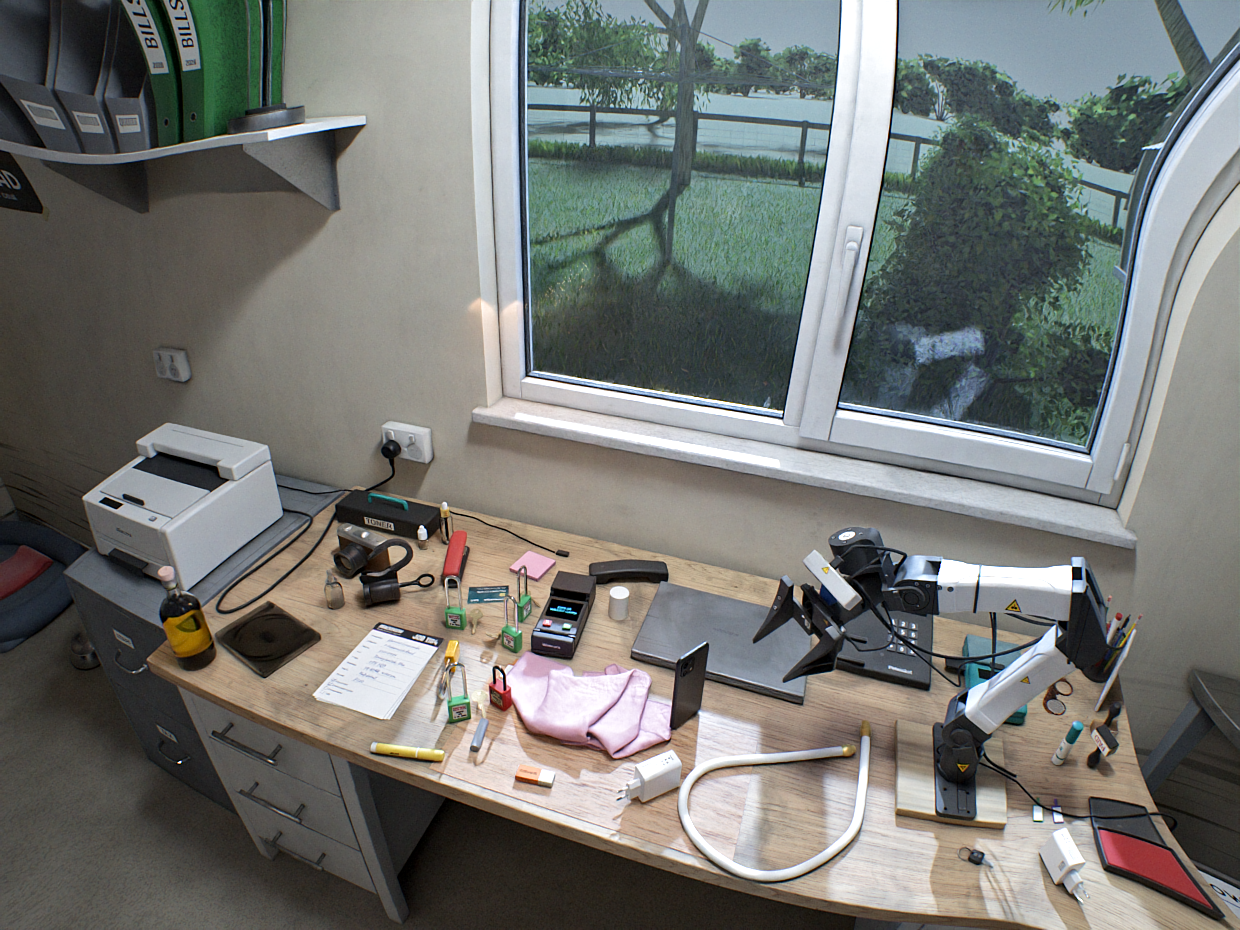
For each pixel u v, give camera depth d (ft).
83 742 6.128
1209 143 3.247
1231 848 5.105
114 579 4.983
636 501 5.362
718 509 5.161
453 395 5.436
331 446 6.106
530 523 5.807
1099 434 4.260
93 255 6.042
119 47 4.124
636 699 4.066
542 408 5.427
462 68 4.233
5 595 7.626
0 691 6.610
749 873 3.208
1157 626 4.424
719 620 4.682
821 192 4.259
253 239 5.339
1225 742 4.660
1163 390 3.787
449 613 4.562
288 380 5.905
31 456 8.223
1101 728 3.627
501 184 4.776
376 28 4.239
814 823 3.498
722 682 4.295
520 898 5.443
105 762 5.971
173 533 4.710
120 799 5.643
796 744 3.931
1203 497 3.905
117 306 6.223
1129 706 4.793
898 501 4.583
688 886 5.593
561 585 4.741
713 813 3.535
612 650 4.510
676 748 3.875
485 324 5.099
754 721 4.063
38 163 5.714
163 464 5.437
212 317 5.855
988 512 4.419
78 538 8.600
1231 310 3.394
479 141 4.527
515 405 5.454
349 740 3.827
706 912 5.391
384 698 4.091
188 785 5.972
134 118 4.087
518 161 4.752
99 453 7.429
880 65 3.658
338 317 5.432
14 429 8.086
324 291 5.358
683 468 5.091
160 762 6.007
